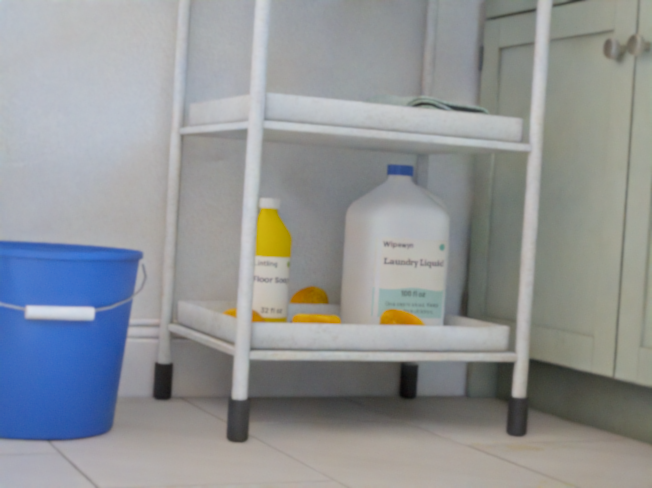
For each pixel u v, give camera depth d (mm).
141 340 2167
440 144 1951
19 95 2075
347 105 1884
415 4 2361
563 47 2155
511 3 2300
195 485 1534
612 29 2021
